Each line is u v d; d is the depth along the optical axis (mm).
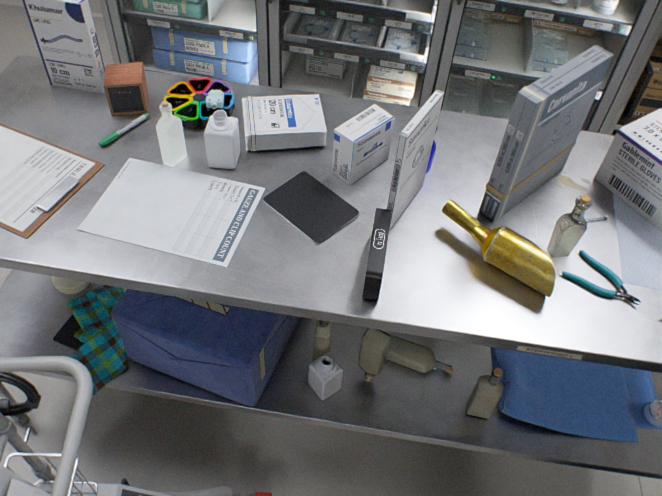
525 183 1182
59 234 1117
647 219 1215
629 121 2494
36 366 913
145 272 1072
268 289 1062
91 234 1121
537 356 1506
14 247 1092
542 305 1069
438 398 1424
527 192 1226
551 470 1755
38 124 1316
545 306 1068
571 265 1132
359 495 1684
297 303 1046
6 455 1700
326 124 1362
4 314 1510
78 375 904
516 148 1053
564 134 1166
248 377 1277
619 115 2421
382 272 1005
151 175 1228
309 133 1283
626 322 1054
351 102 1420
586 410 1416
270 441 1772
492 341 1029
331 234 1144
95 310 1517
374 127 1185
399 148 1011
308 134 1280
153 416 1802
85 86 1388
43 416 1782
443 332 1030
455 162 1302
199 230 1139
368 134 1171
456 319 1041
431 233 1166
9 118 1325
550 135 1113
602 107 2218
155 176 1226
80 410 868
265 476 1705
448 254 1134
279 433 1790
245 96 1414
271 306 1053
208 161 1238
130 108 1341
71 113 1345
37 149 1257
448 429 1376
